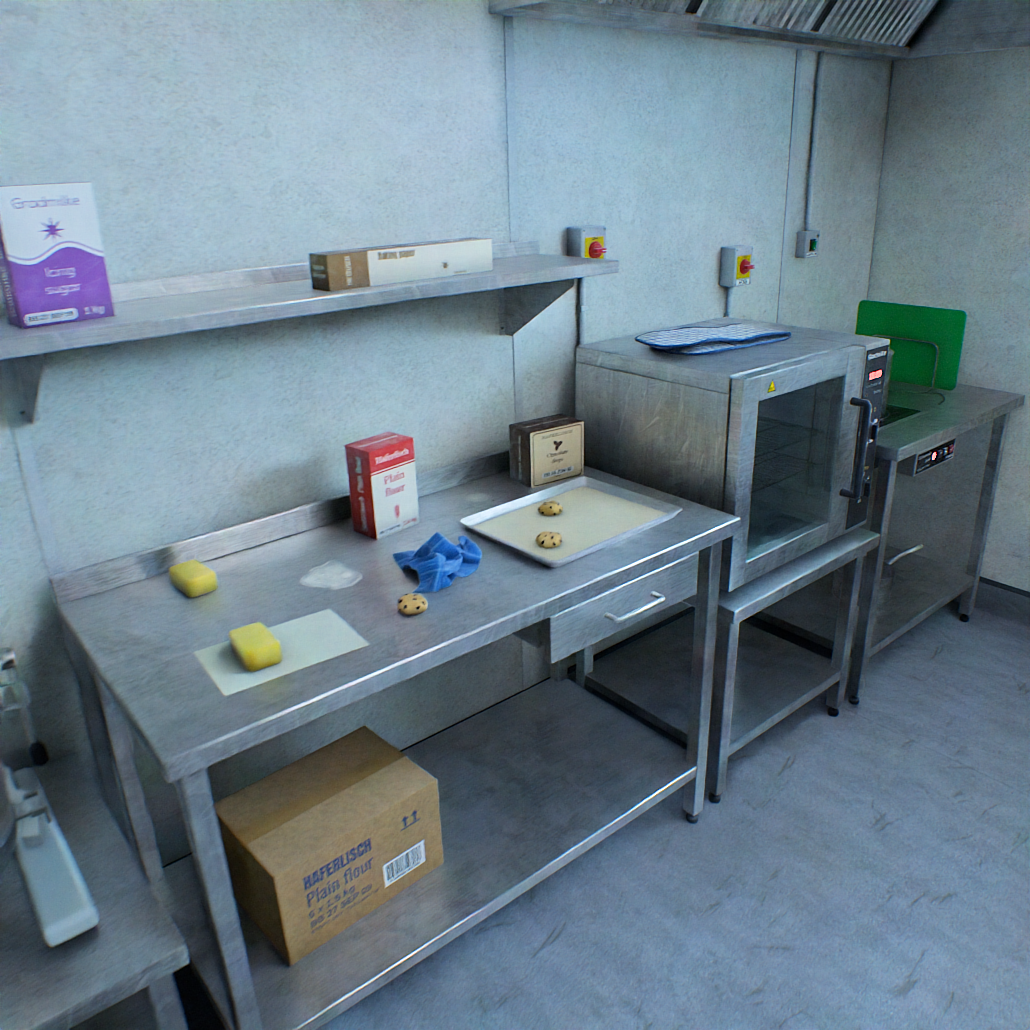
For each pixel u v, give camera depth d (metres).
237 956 1.425
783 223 2.911
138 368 1.697
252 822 1.743
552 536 1.841
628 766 2.242
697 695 2.160
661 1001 1.814
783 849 2.213
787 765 2.525
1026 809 2.308
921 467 2.545
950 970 1.851
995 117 2.861
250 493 1.926
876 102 3.076
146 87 1.566
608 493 2.151
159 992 1.343
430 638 1.514
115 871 1.464
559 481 2.250
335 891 1.726
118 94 1.540
